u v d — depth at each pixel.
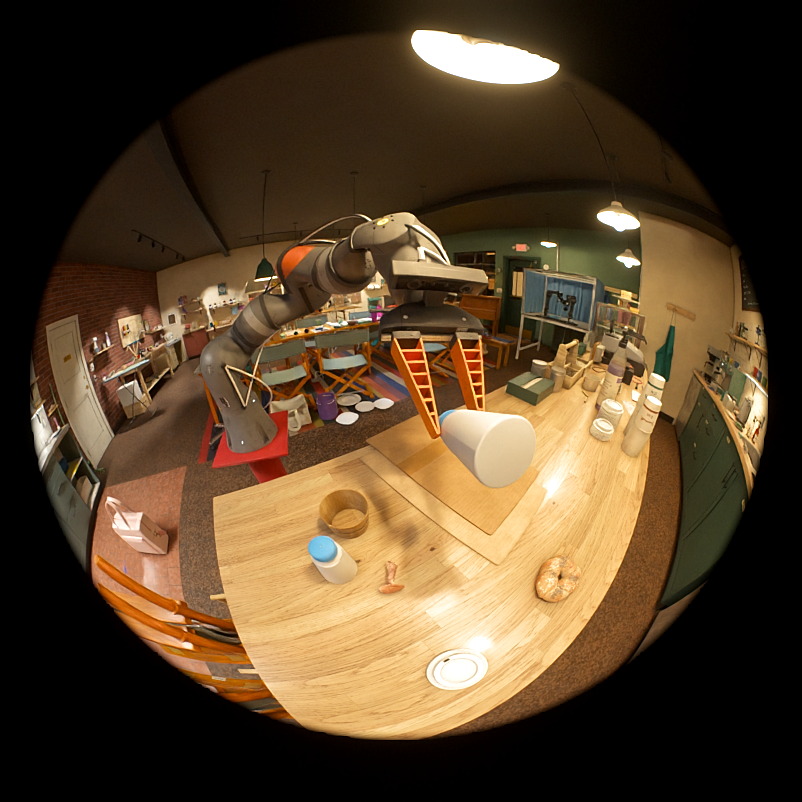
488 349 4.355
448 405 2.471
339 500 0.386
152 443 1.601
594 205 1.698
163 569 0.495
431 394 0.245
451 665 0.110
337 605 0.217
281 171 1.549
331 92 0.441
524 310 3.540
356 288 0.487
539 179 1.631
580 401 0.732
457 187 2.461
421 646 0.153
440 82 0.370
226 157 0.843
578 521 0.308
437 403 2.516
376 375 3.257
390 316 0.281
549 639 0.110
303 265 0.484
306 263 0.479
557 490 0.395
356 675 0.098
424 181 2.334
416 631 0.179
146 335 3.049
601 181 1.013
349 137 1.149
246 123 0.493
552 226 3.397
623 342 0.533
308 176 1.863
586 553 0.236
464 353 0.283
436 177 2.173
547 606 0.172
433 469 0.489
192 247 3.001
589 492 0.364
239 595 0.188
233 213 2.294
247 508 0.369
